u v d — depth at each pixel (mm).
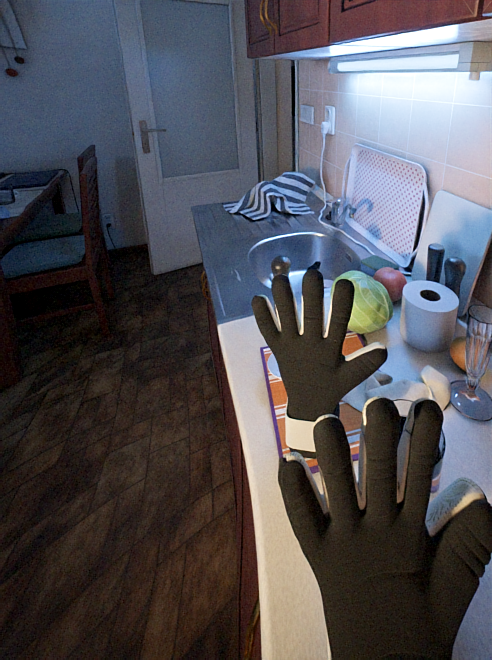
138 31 2102
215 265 1054
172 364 1773
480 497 326
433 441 286
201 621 1088
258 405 608
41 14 2267
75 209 2630
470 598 324
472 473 522
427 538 321
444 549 320
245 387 643
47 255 1847
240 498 946
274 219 1391
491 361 704
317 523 285
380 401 278
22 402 1638
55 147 2476
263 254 1213
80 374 1730
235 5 2348
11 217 1681
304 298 453
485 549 319
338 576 295
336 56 1208
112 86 2499
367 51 978
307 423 496
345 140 1386
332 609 301
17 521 1310
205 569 1139
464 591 320
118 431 1466
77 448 1434
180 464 1342
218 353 1253
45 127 2424
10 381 1714
